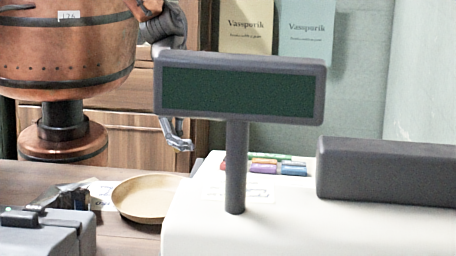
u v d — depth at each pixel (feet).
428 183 1.900
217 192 1.971
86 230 2.427
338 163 1.911
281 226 1.779
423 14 6.523
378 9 8.412
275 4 8.521
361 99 8.717
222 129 9.003
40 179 3.399
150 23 3.508
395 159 1.893
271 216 1.835
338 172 1.917
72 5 3.944
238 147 1.786
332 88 8.718
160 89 1.751
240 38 8.479
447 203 1.909
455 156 1.901
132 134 7.728
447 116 5.334
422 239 1.740
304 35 8.390
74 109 4.620
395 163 1.894
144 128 7.678
